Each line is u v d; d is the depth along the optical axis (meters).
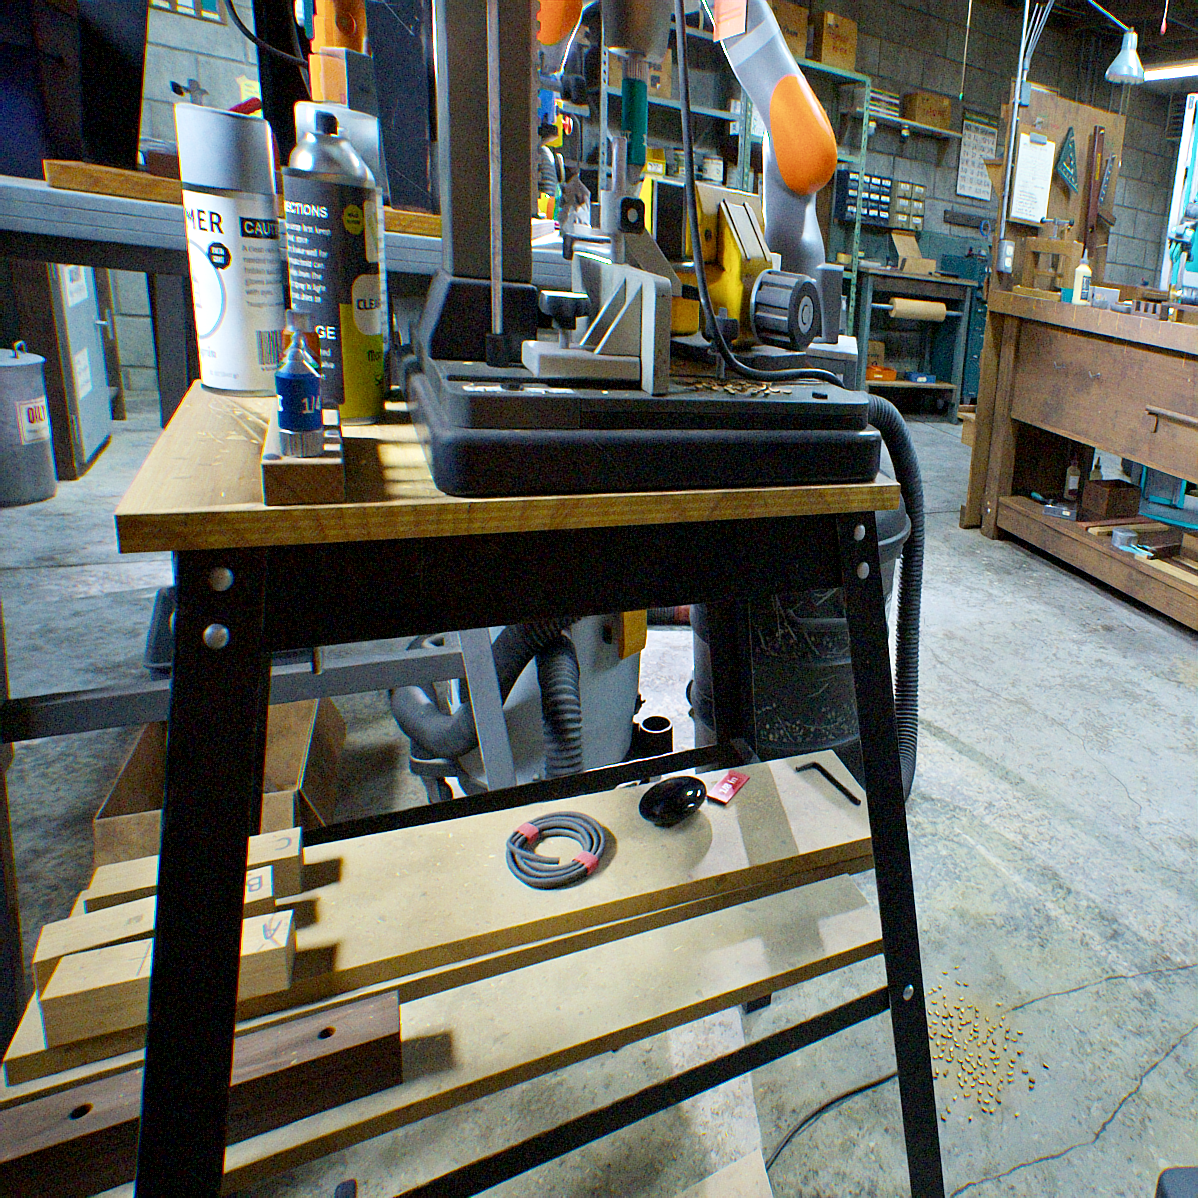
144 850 1.325
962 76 6.621
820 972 0.860
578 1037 0.738
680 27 0.653
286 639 0.550
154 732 1.578
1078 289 3.407
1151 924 1.711
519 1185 1.098
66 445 3.102
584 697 1.596
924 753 2.193
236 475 0.563
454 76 0.656
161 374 1.977
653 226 0.836
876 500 0.767
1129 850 1.928
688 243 0.816
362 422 0.717
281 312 0.767
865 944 0.884
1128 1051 1.418
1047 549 3.690
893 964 0.862
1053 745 2.316
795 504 0.721
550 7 1.933
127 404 4.129
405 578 0.581
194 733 0.522
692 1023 1.356
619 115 5.327
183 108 0.697
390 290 0.953
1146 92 7.713
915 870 1.770
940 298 6.868
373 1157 1.108
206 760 0.527
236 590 0.525
